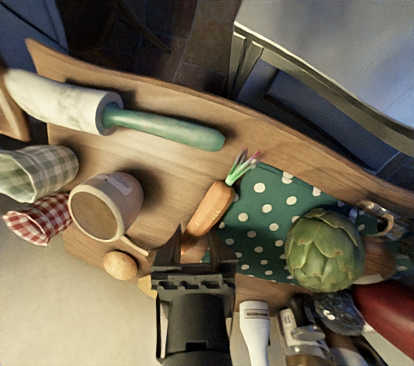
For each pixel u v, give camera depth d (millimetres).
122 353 233
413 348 192
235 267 165
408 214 195
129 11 419
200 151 192
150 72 767
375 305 208
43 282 278
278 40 128
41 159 156
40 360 211
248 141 181
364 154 603
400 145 188
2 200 403
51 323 236
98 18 353
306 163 183
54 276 294
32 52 156
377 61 128
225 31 642
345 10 117
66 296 273
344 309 211
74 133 196
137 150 199
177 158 199
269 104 664
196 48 692
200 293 145
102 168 216
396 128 156
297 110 574
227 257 164
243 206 216
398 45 124
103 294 310
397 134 168
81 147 205
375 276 191
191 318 118
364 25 120
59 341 224
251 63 200
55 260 324
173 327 115
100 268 336
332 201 198
